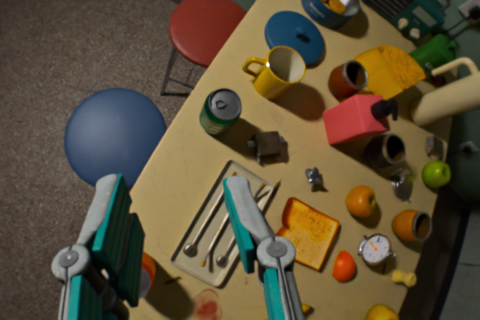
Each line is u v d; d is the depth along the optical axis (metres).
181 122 0.523
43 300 0.978
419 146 0.692
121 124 0.761
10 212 0.996
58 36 1.160
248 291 0.508
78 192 1.099
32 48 1.116
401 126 0.681
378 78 0.619
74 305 0.068
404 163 0.665
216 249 0.501
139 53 1.263
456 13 0.700
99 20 1.229
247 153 0.549
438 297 1.552
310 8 0.628
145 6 1.306
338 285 0.561
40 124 1.088
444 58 0.613
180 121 0.523
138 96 0.785
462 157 1.308
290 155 0.574
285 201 0.556
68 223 1.067
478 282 1.286
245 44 0.587
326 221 0.552
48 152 1.084
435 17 0.633
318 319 0.537
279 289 0.085
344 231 0.584
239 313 0.496
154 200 0.488
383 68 0.591
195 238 0.486
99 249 0.087
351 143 0.623
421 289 1.527
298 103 0.599
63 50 1.160
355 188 0.565
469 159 1.285
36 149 1.069
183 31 0.854
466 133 1.140
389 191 0.636
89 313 0.073
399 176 0.628
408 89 0.714
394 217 0.619
